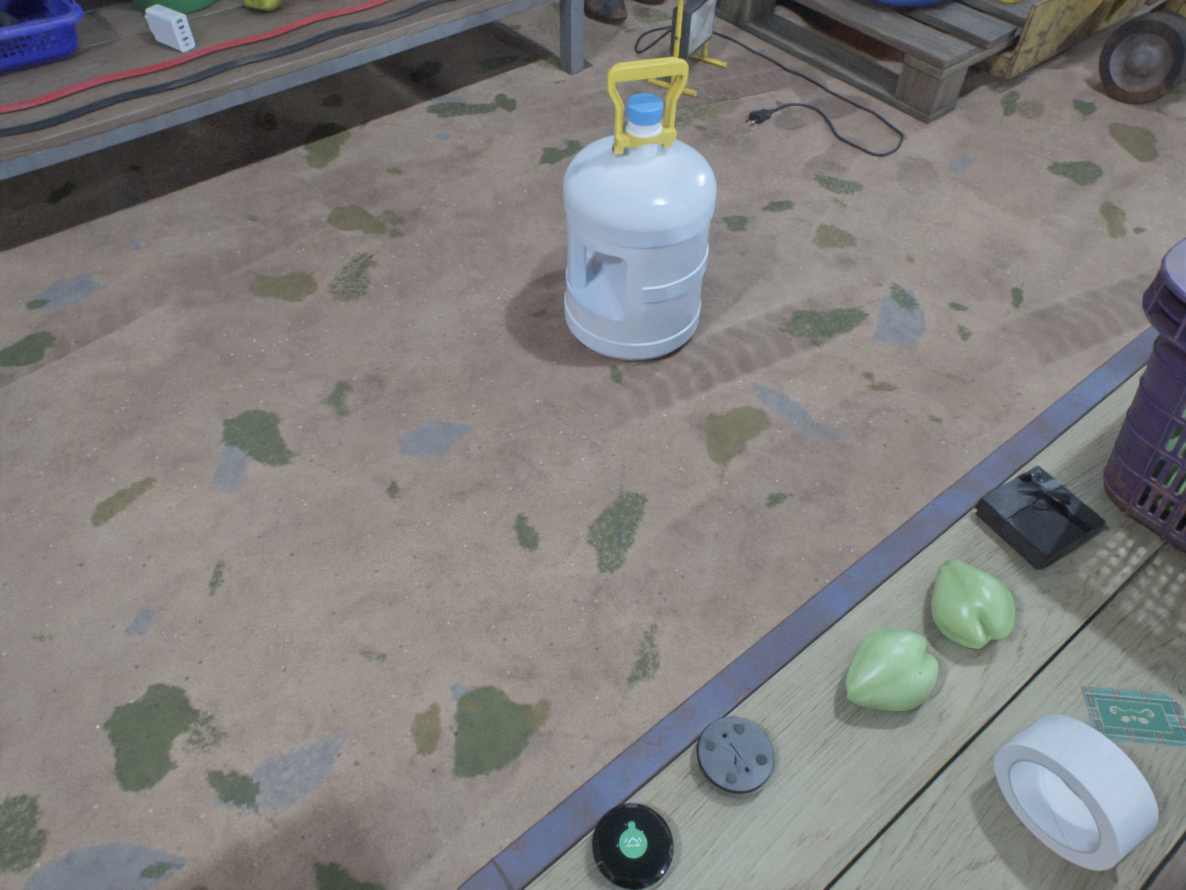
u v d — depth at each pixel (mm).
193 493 1295
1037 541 945
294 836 992
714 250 1688
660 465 1344
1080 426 1094
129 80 1615
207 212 1733
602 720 1083
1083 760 716
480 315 1557
